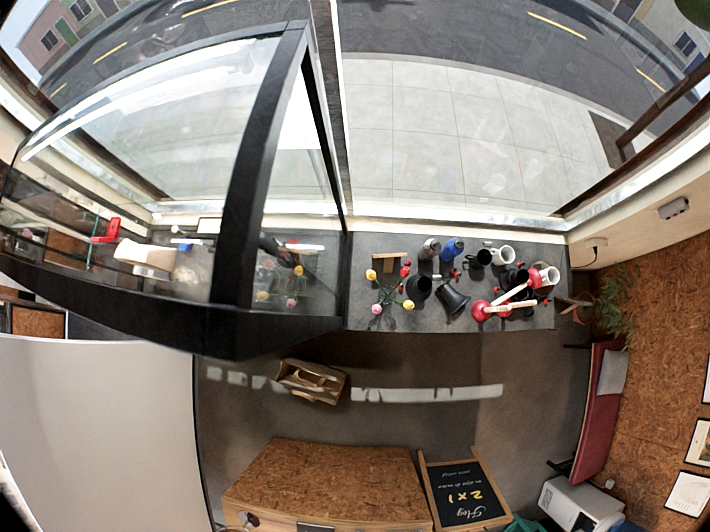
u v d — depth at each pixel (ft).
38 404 0.725
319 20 1.132
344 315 3.839
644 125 5.746
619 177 2.921
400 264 4.009
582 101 8.141
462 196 6.930
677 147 1.485
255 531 2.472
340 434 5.536
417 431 5.536
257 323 0.778
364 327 3.797
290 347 6.053
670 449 1.784
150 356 2.520
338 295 3.661
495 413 5.575
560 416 5.415
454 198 6.915
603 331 5.470
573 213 4.245
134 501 1.368
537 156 7.299
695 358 2.104
